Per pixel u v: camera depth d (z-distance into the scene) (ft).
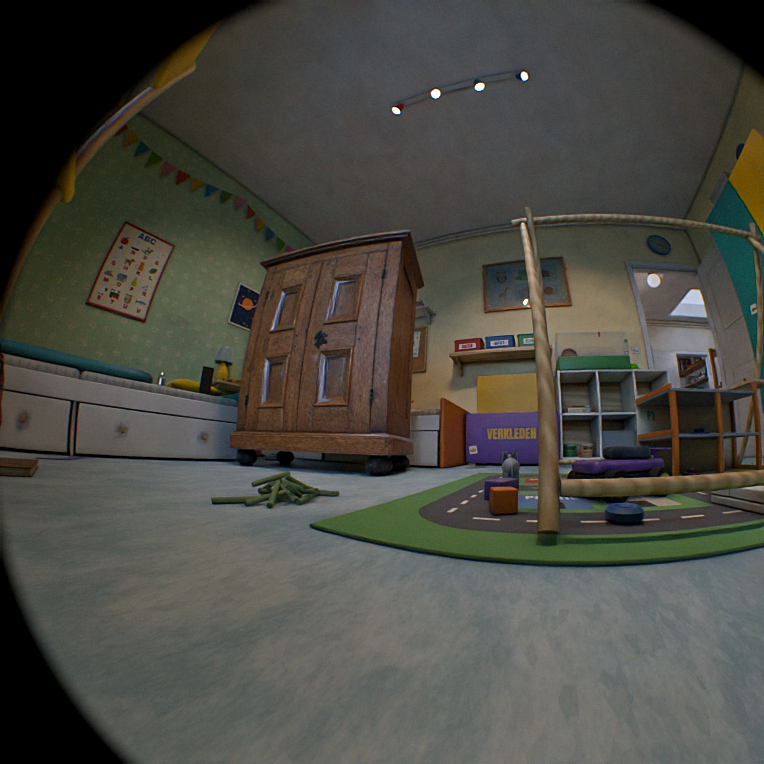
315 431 3.431
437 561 0.747
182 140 2.277
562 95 3.053
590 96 2.857
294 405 3.486
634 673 0.232
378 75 2.680
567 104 3.291
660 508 1.128
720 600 0.318
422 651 0.344
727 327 5.118
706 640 0.234
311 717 0.175
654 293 11.306
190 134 2.261
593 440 6.663
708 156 3.041
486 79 2.899
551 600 0.496
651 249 6.616
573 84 2.644
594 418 6.498
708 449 2.384
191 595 0.331
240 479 2.052
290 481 1.516
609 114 3.218
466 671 0.297
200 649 0.211
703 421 2.432
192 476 1.797
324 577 0.575
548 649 0.334
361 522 1.074
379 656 0.321
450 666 0.309
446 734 0.181
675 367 13.274
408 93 3.328
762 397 3.063
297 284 3.701
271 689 0.199
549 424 1.019
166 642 0.184
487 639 0.378
